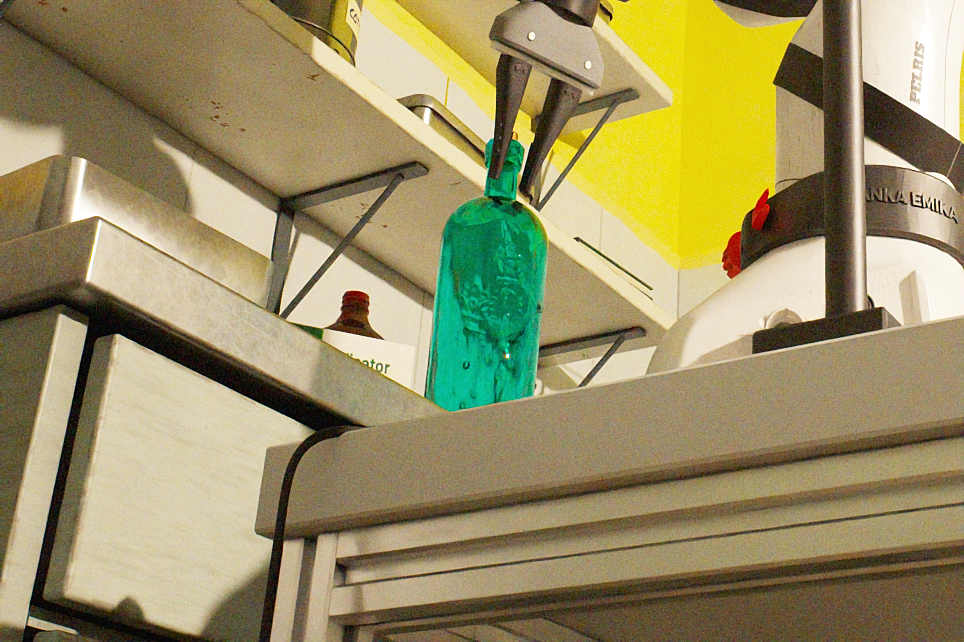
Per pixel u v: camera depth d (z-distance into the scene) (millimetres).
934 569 559
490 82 2185
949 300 798
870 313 583
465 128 1748
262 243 1702
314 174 1686
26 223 852
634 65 2140
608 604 618
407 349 1113
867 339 568
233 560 835
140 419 796
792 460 577
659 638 837
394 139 1615
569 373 2213
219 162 1666
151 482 795
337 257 1673
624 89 2188
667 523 601
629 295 1950
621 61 2126
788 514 576
